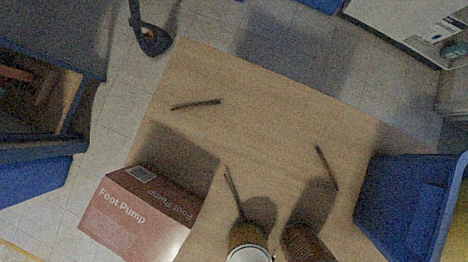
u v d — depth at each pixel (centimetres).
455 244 13.3
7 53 79.4
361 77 99.5
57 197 93.5
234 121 28.9
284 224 28.1
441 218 13.7
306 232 24.6
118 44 99.0
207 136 28.7
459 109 84.3
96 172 94.7
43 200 93.2
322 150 28.8
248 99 29.1
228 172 28.5
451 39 92.0
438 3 61.6
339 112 29.2
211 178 28.4
